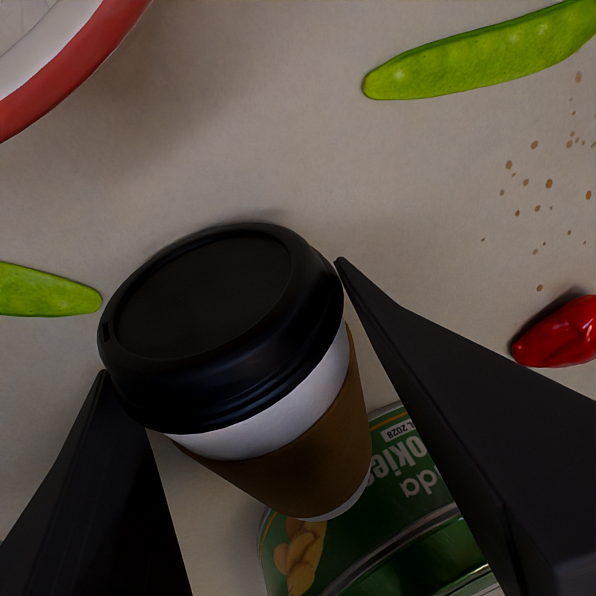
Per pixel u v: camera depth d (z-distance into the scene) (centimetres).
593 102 15.6
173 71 11.1
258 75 11.8
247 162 12.9
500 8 12.9
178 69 11.2
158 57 10.9
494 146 15.2
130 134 11.6
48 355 14.1
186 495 19.6
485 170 15.6
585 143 16.4
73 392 15.1
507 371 6.4
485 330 20.1
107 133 11.4
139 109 11.3
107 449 9.9
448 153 14.8
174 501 19.6
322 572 17.1
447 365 6.9
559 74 14.6
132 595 8.9
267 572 21.0
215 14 10.8
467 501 7.7
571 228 18.5
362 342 18.1
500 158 15.6
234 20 11.0
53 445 15.9
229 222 13.7
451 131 14.4
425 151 14.5
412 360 7.3
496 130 14.9
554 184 16.9
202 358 8.6
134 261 13.4
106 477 9.5
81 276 13.1
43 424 15.4
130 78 10.9
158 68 11.0
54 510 8.0
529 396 5.9
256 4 11.0
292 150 13.1
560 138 15.9
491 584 15.3
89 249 12.8
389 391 20.2
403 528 16.1
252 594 26.0
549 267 19.3
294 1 11.2
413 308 18.0
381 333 8.2
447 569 14.5
